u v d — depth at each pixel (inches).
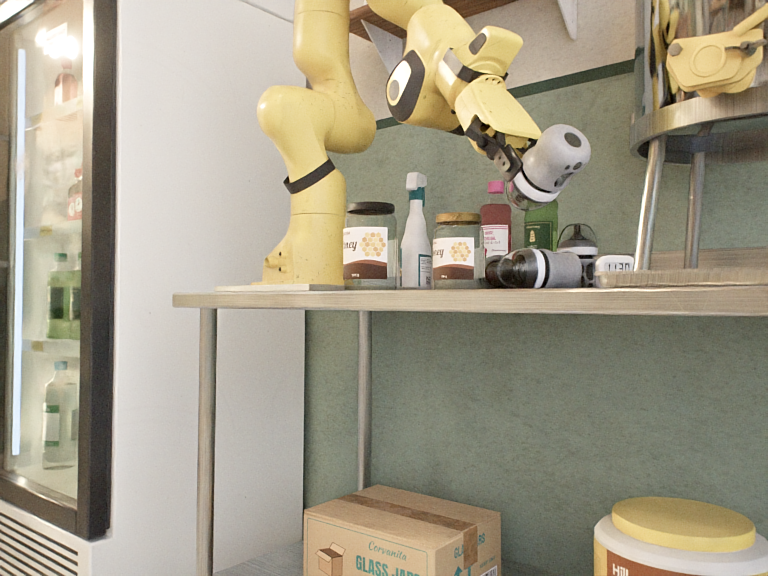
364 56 68.13
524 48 56.33
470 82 37.24
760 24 32.10
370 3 44.88
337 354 69.77
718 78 30.49
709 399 46.49
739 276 26.77
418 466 62.57
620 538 35.86
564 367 53.34
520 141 36.23
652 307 27.49
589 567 51.77
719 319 46.18
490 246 51.93
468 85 36.56
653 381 48.92
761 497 44.37
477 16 59.42
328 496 70.16
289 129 48.42
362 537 46.15
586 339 52.22
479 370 58.43
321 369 71.28
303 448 72.81
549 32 54.89
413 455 62.98
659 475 48.54
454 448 59.99
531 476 55.05
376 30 61.86
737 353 45.43
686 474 47.36
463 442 59.38
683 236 47.80
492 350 57.62
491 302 32.36
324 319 71.15
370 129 52.64
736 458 45.35
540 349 54.71
